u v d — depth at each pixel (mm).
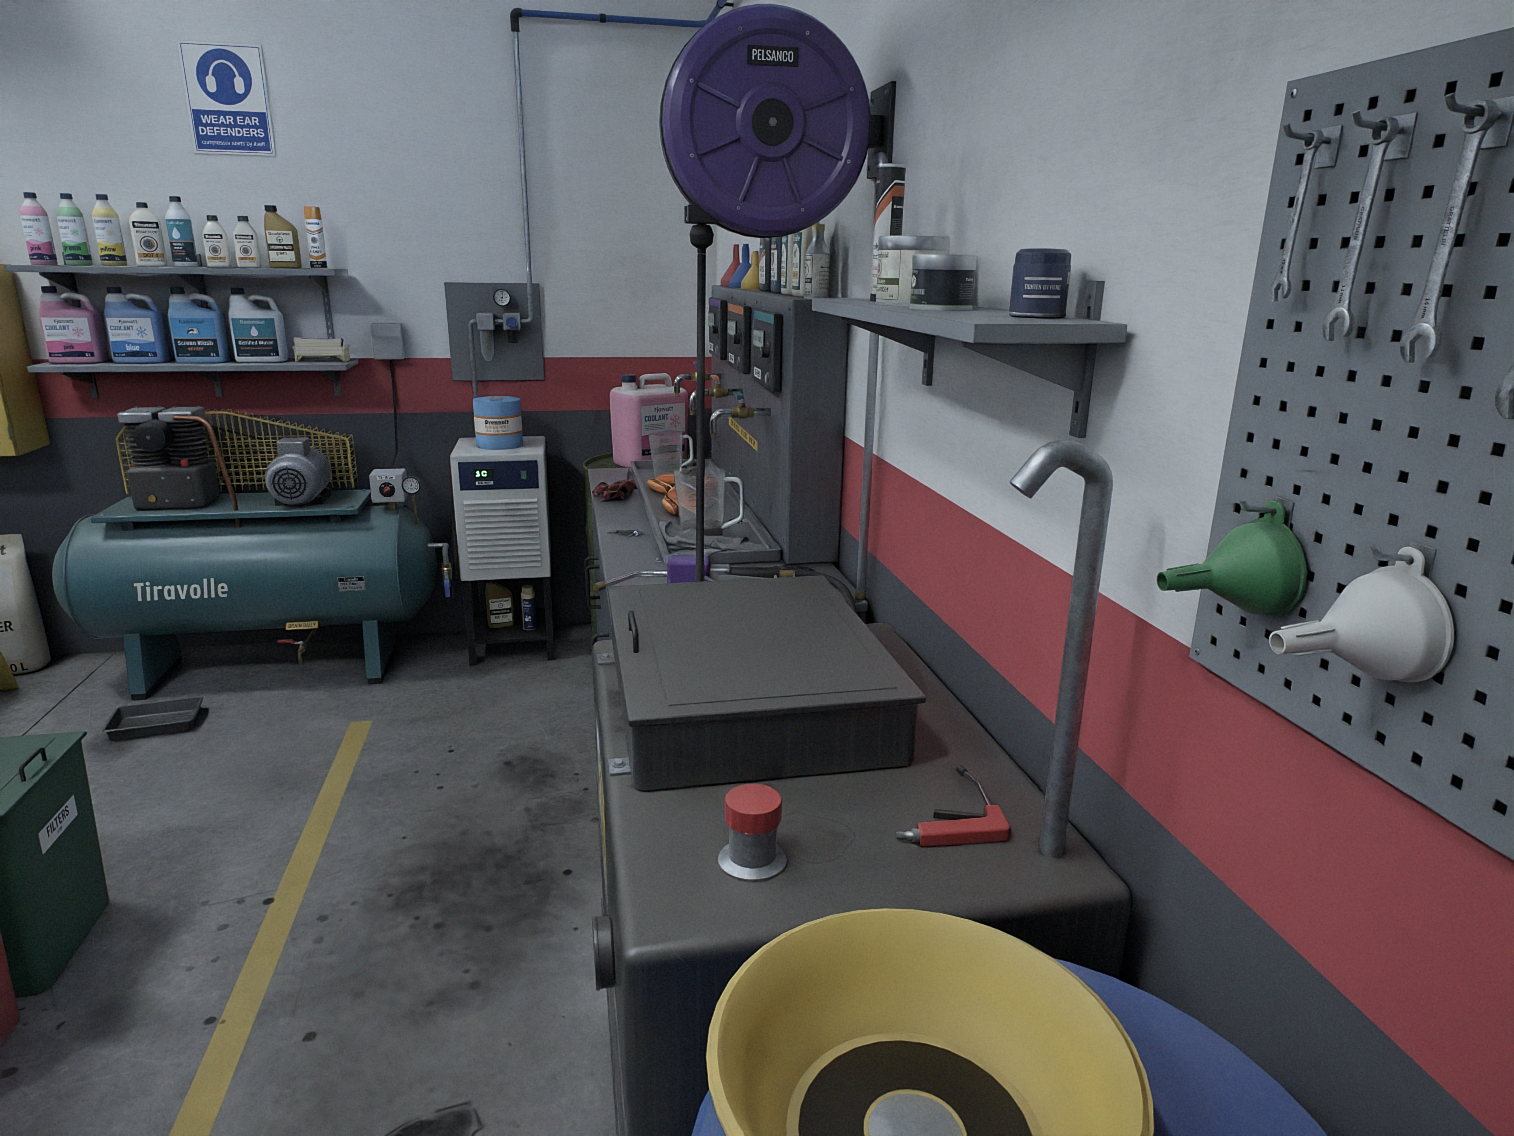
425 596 4005
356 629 4462
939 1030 906
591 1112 2007
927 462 1901
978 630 1700
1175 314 1115
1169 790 1171
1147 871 1225
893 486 2105
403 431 4230
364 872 2774
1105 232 1249
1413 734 804
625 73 3968
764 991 863
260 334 3821
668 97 1900
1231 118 1008
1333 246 862
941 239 1568
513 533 4029
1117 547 1256
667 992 1090
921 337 1833
